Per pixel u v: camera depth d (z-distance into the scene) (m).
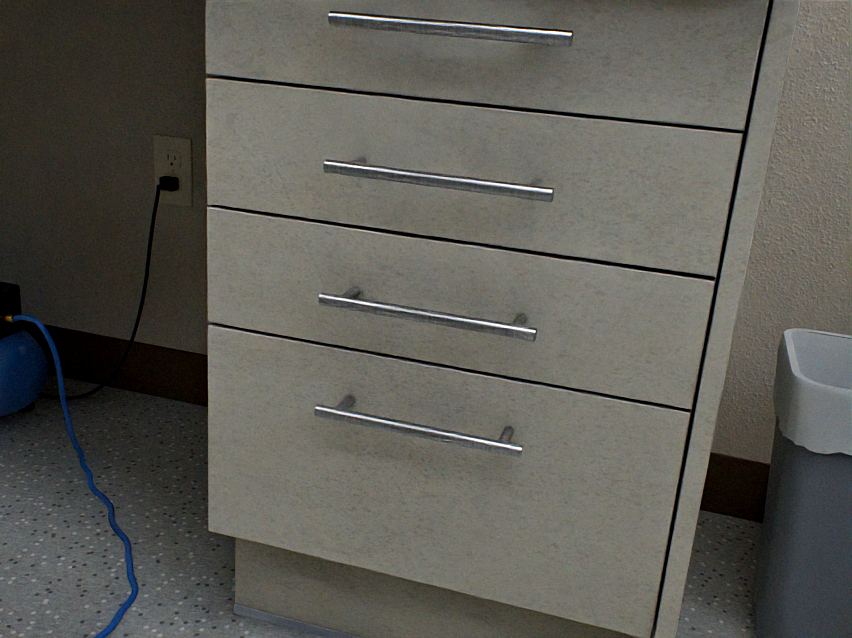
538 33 0.700
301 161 0.835
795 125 1.222
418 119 0.792
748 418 1.358
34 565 1.165
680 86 0.722
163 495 1.343
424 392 0.869
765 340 1.317
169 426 1.553
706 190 0.739
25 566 1.162
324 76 0.805
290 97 0.820
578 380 0.819
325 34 0.794
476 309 0.828
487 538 0.896
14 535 1.224
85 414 1.574
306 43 0.801
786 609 1.079
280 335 0.906
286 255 0.868
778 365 1.115
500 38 0.710
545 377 0.828
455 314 0.795
